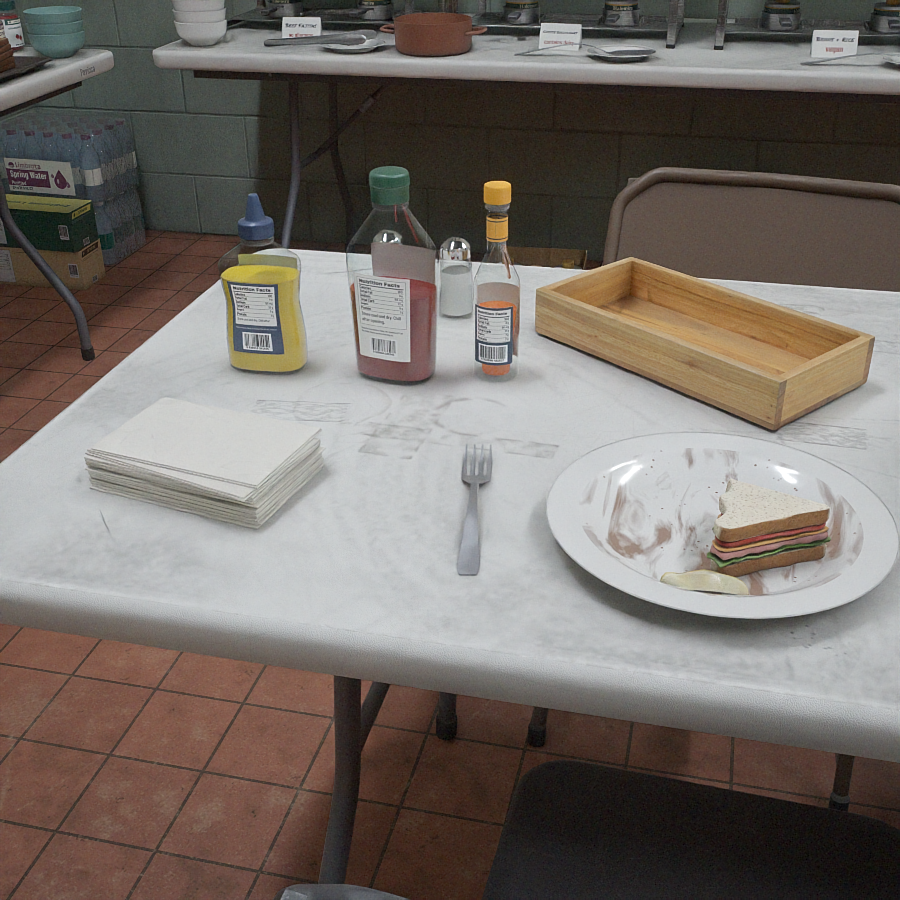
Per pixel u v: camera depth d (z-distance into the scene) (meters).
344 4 3.403
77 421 1.046
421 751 1.697
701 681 0.719
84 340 2.936
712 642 0.753
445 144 3.534
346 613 0.785
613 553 0.824
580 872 0.959
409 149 3.570
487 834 1.555
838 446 0.987
